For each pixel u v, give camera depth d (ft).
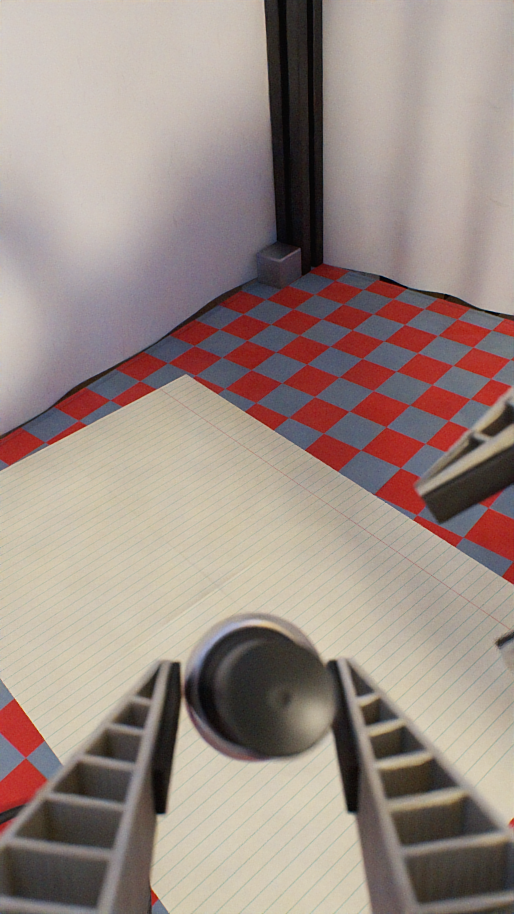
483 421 0.504
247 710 0.283
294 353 2.498
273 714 0.282
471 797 0.347
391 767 0.374
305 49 2.409
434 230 2.594
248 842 1.326
